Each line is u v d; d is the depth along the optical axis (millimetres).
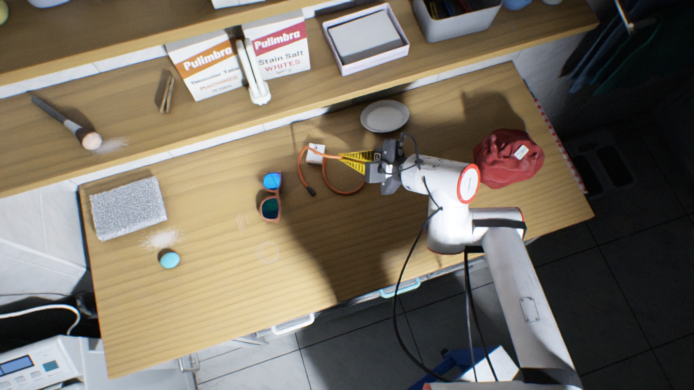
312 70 863
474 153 1162
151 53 857
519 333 747
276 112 832
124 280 1108
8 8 584
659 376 1856
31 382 1046
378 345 1885
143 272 1115
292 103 839
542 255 2015
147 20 579
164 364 1207
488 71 1313
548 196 1189
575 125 2093
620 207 2092
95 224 1118
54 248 1035
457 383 667
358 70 859
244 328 1074
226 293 1100
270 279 1112
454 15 889
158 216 1146
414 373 1851
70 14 581
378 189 1191
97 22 578
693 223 2071
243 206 1172
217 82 813
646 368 1865
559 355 699
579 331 1911
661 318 1931
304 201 1178
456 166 879
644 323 1924
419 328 1909
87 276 1196
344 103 1250
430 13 896
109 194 1148
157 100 838
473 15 833
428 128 1251
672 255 2021
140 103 836
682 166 2163
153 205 1141
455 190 867
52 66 565
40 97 838
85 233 1201
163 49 857
